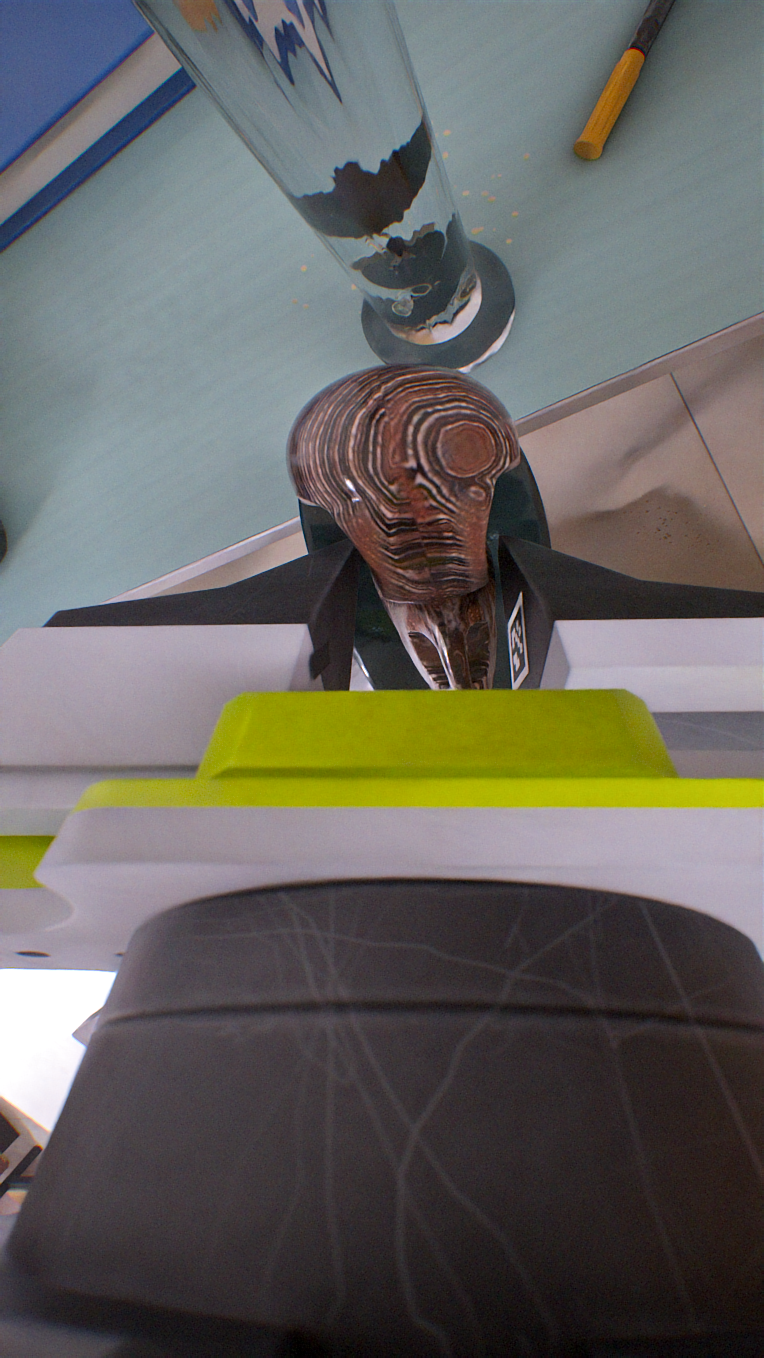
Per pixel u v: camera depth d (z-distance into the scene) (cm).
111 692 6.5
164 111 19.7
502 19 16.9
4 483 26.1
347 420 8.9
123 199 21.0
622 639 6.9
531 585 8.9
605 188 17.6
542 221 18.2
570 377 19.4
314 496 9.8
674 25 16.1
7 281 23.1
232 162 19.8
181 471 23.9
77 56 17.9
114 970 6.5
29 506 26.2
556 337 19.1
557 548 94.2
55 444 24.9
